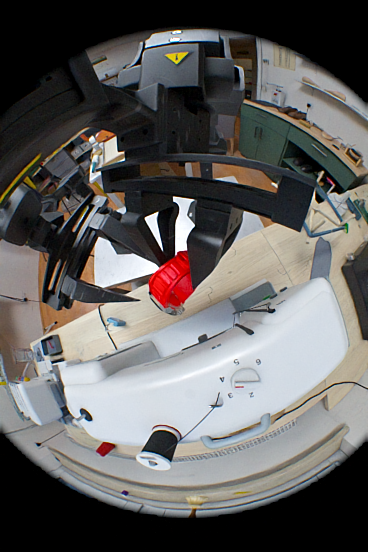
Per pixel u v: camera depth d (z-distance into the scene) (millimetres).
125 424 92
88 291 129
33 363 854
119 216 564
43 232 104
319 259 371
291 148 841
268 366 95
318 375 80
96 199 147
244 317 187
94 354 403
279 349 97
